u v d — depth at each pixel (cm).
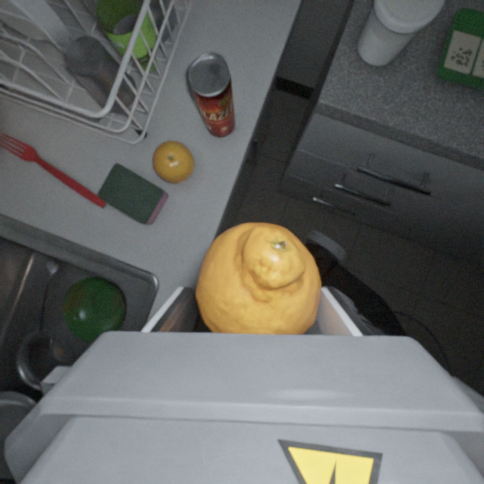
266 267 9.3
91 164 42.7
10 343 62.8
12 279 59.7
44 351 68.2
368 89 40.8
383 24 33.4
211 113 33.8
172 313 10.5
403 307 123.7
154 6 36.0
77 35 43.0
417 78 40.5
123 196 39.1
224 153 41.7
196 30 42.1
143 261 42.2
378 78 40.7
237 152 41.6
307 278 10.8
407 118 40.5
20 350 63.2
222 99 31.3
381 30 36.1
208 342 6.7
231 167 41.7
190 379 5.6
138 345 6.7
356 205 92.7
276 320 10.3
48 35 34.7
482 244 83.6
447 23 40.4
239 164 41.6
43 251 42.7
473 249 92.4
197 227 41.8
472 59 39.3
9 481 61.1
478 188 51.8
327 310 11.7
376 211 90.9
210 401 5.0
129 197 39.1
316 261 103.7
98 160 42.7
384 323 107.4
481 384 121.8
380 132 43.2
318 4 80.0
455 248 99.6
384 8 32.4
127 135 42.5
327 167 69.3
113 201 39.2
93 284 59.2
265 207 127.2
